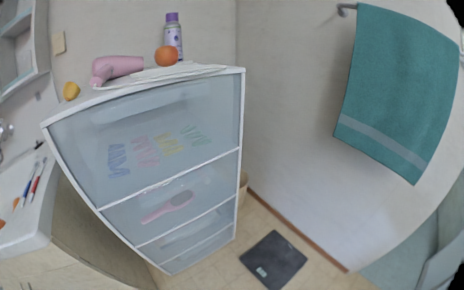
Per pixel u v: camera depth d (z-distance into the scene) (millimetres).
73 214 299
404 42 156
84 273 225
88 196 267
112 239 492
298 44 504
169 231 483
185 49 638
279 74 639
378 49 233
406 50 161
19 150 286
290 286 606
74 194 356
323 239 702
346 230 564
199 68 330
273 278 647
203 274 701
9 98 188
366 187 453
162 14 492
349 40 342
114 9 366
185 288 623
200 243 660
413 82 180
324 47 428
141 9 431
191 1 522
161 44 564
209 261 770
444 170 148
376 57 248
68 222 254
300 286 594
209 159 446
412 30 115
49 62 287
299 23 455
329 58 432
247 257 768
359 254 500
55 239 168
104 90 249
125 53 493
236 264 753
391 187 357
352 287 484
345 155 509
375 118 317
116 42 447
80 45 358
